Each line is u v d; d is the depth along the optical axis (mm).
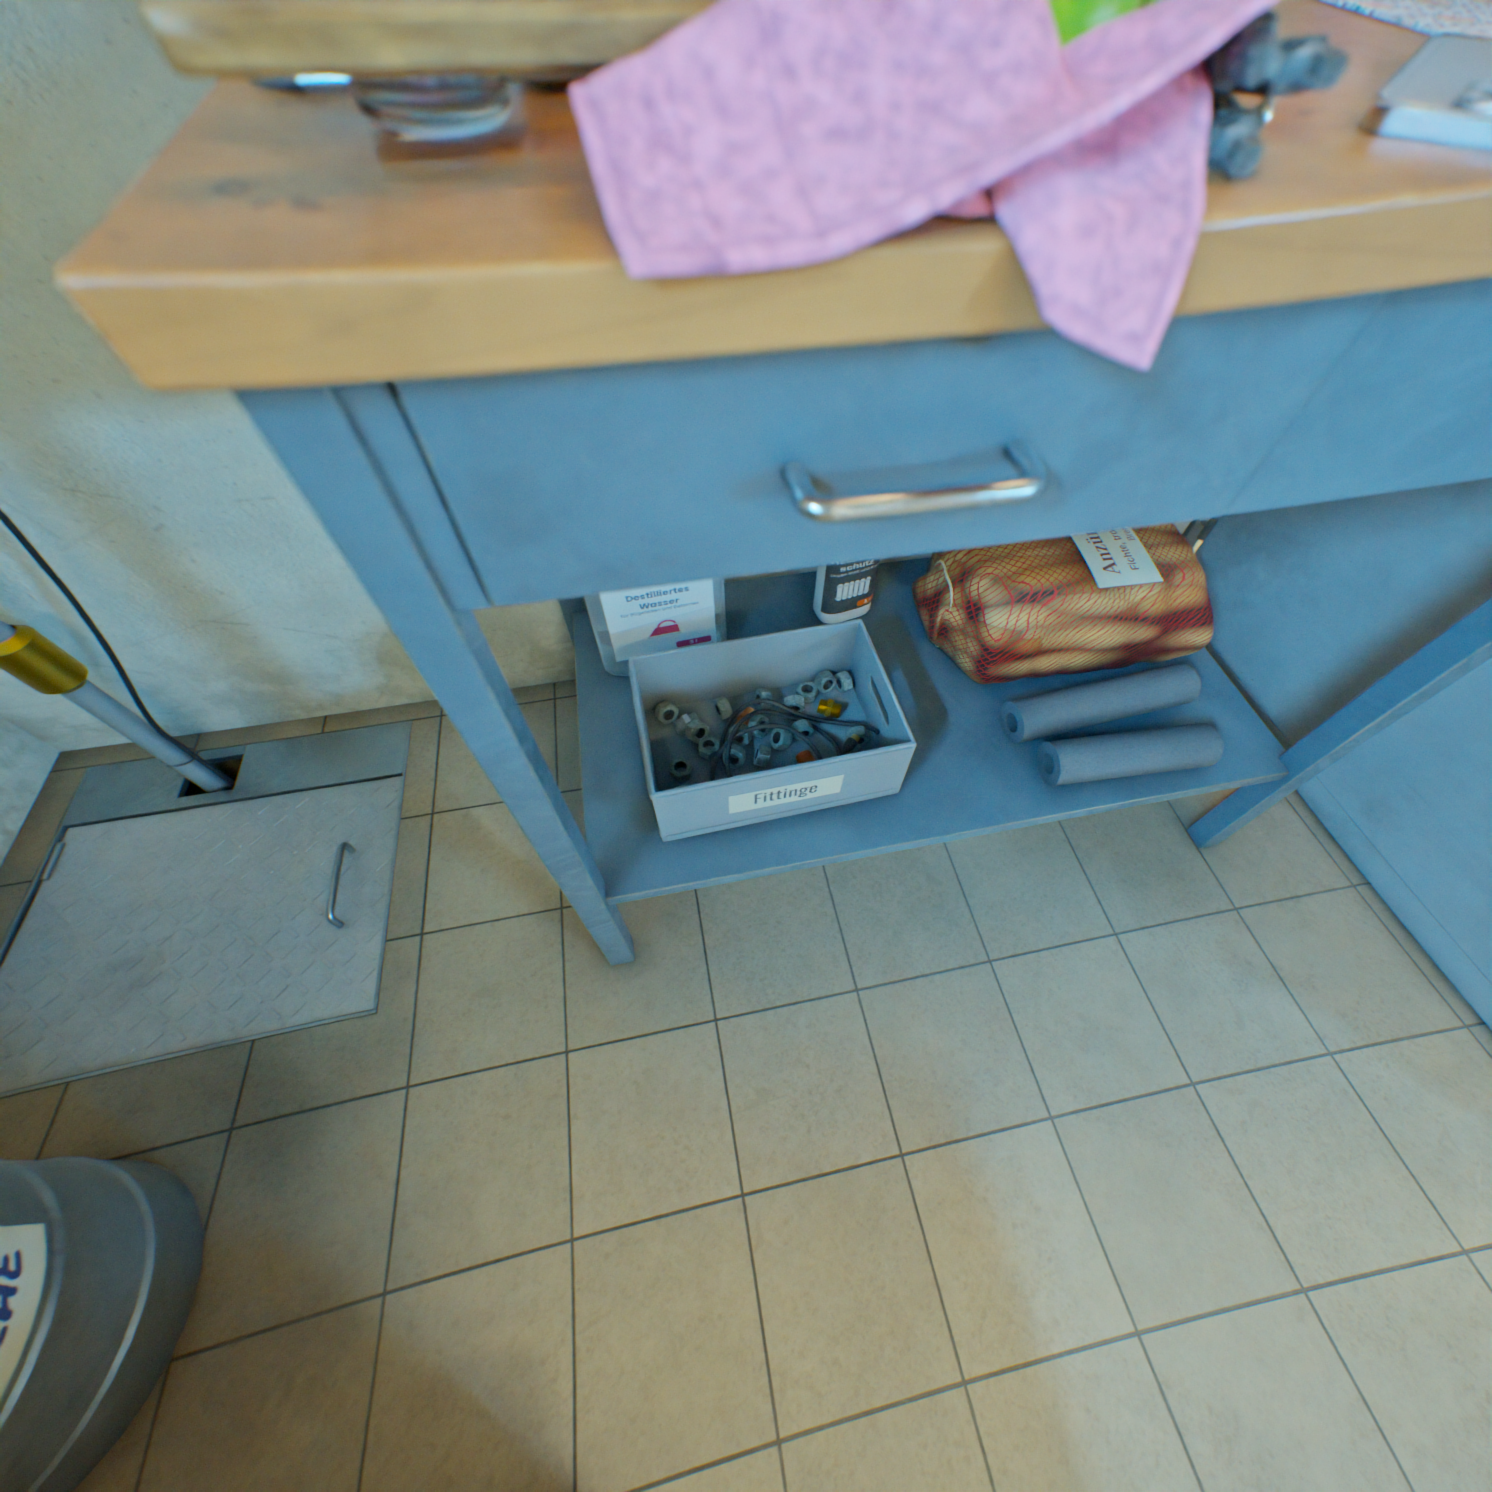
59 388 692
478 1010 883
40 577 850
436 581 342
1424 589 881
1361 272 285
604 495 315
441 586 346
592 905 728
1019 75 237
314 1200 767
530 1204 767
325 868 997
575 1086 835
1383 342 346
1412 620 899
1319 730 818
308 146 271
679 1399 682
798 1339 708
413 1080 835
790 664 874
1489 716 838
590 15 231
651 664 808
